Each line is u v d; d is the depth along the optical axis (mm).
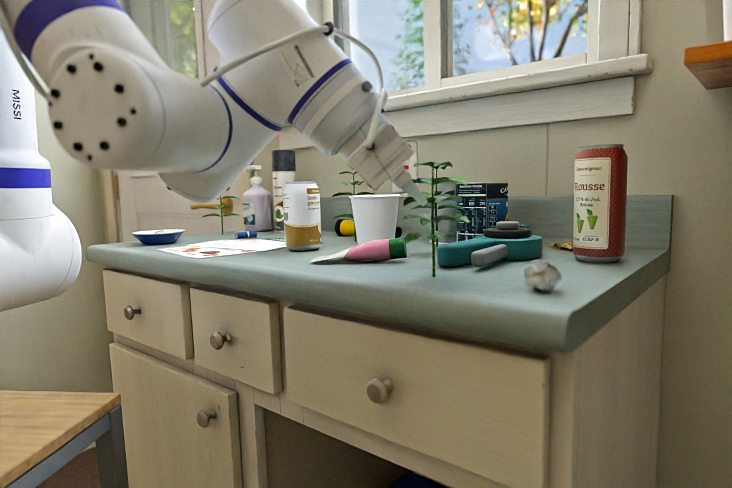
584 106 833
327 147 548
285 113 548
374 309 540
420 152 1070
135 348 1030
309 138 563
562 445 461
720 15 715
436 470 558
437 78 1112
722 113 725
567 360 449
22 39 424
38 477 551
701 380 778
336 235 1132
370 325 575
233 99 532
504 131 943
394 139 510
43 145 1971
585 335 451
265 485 803
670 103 766
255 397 771
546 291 491
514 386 465
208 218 1640
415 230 1077
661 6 760
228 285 718
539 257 717
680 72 753
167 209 1800
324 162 1259
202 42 1537
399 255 708
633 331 629
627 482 651
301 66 516
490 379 480
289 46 513
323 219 1257
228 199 1538
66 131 408
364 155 514
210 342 753
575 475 468
